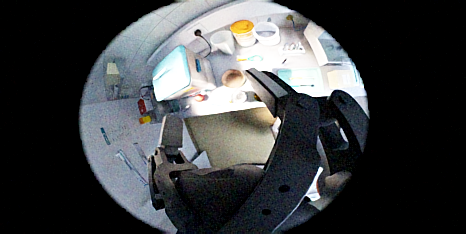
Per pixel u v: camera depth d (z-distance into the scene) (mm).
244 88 490
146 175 881
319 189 168
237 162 1889
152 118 1066
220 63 484
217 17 177
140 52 271
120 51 169
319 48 173
